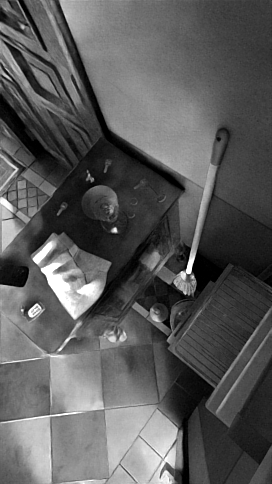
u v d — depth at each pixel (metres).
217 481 0.811
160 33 0.559
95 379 1.784
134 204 1.017
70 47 0.762
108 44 0.683
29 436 1.759
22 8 0.791
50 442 1.735
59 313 0.963
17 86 1.359
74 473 1.680
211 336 0.973
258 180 0.738
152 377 1.743
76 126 1.263
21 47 0.990
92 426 1.724
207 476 0.889
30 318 0.961
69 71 0.915
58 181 2.165
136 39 0.612
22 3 0.780
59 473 1.691
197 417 1.484
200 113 0.669
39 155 2.249
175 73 0.617
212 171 0.762
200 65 0.558
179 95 0.665
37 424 1.768
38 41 0.873
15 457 1.743
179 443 1.414
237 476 0.725
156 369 1.751
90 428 1.723
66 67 0.907
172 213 1.165
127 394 1.739
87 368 1.806
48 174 2.191
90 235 1.017
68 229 1.034
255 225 0.954
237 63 0.504
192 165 0.891
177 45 0.555
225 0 0.436
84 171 1.084
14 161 2.252
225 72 0.534
